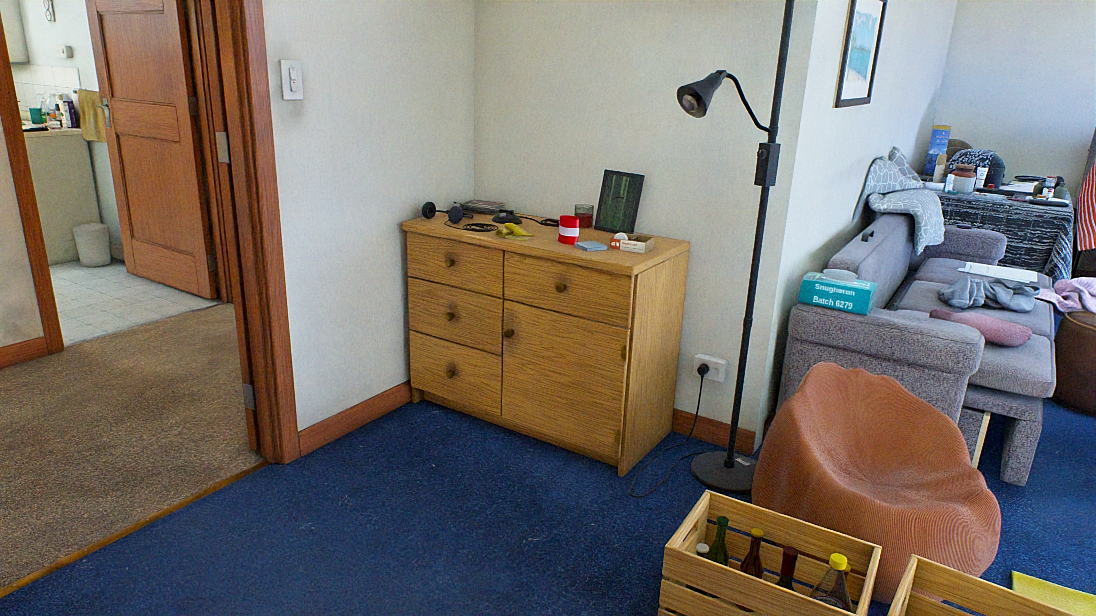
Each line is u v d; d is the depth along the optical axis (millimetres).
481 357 2673
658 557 2089
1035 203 3846
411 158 2716
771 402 2750
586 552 2099
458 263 2618
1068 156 4967
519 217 2753
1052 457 2725
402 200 2721
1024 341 2520
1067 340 3102
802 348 2524
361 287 2636
